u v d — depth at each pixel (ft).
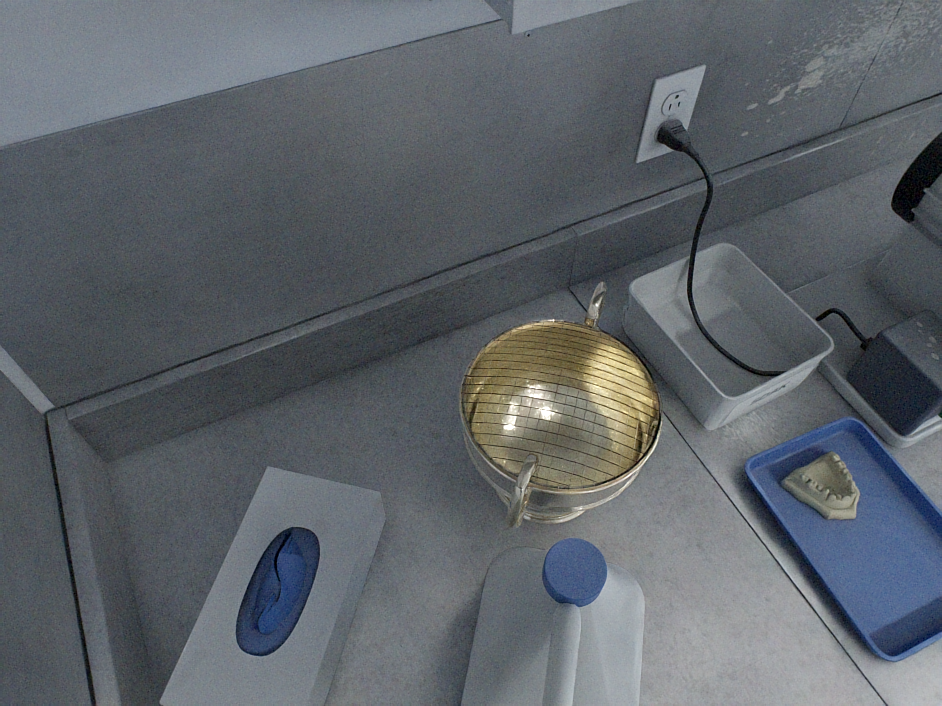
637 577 2.465
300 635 2.124
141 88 1.806
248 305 2.516
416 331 2.967
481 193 2.634
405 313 2.844
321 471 2.688
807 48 2.874
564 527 2.569
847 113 3.367
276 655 2.090
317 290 2.619
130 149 1.896
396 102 2.169
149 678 2.223
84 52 1.684
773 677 2.280
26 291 2.070
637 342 3.014
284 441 2.762
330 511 2.357
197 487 2.643
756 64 2.803
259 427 2.797
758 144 3.221
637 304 2.867
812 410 2.876
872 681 2.276
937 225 2.781
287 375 2.794
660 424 2.233
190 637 2.116
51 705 1.689
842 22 2.853
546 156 2.646
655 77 2.599
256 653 2.104
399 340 2.960
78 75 1.715
